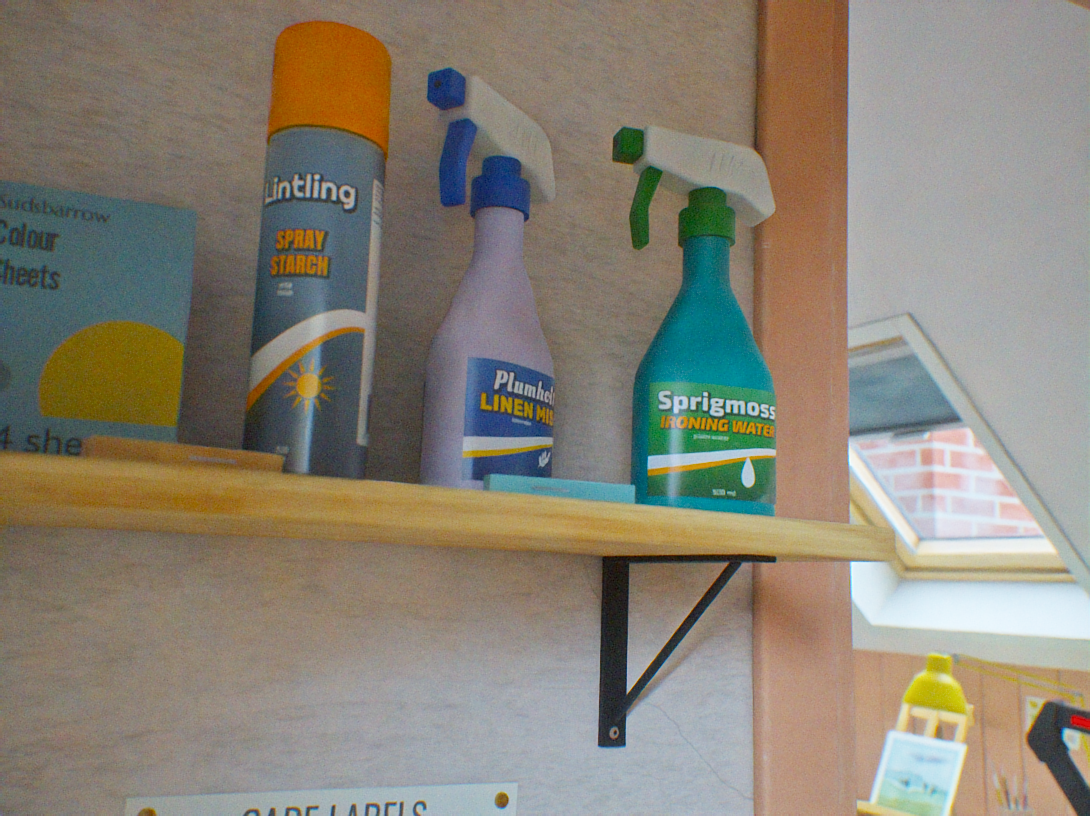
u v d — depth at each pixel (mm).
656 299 752
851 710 775
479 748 643
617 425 722
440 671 636
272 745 584
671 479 601
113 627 553
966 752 3162
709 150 653
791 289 798
